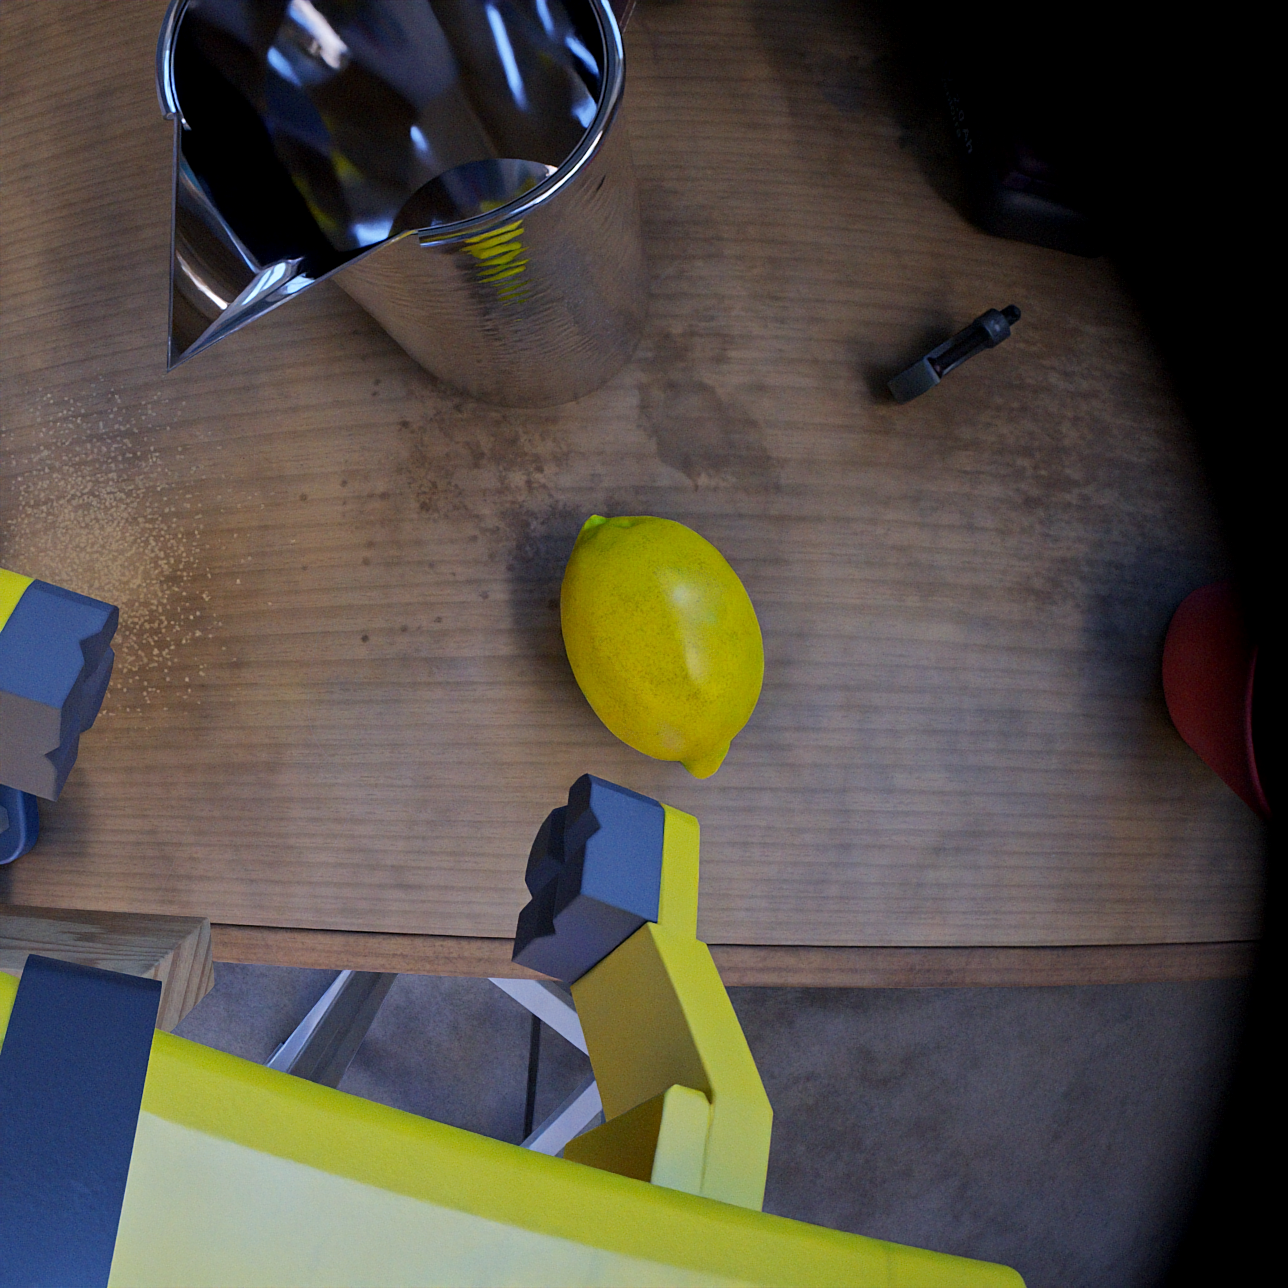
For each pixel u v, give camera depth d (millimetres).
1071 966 301
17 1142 65
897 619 316
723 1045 85
